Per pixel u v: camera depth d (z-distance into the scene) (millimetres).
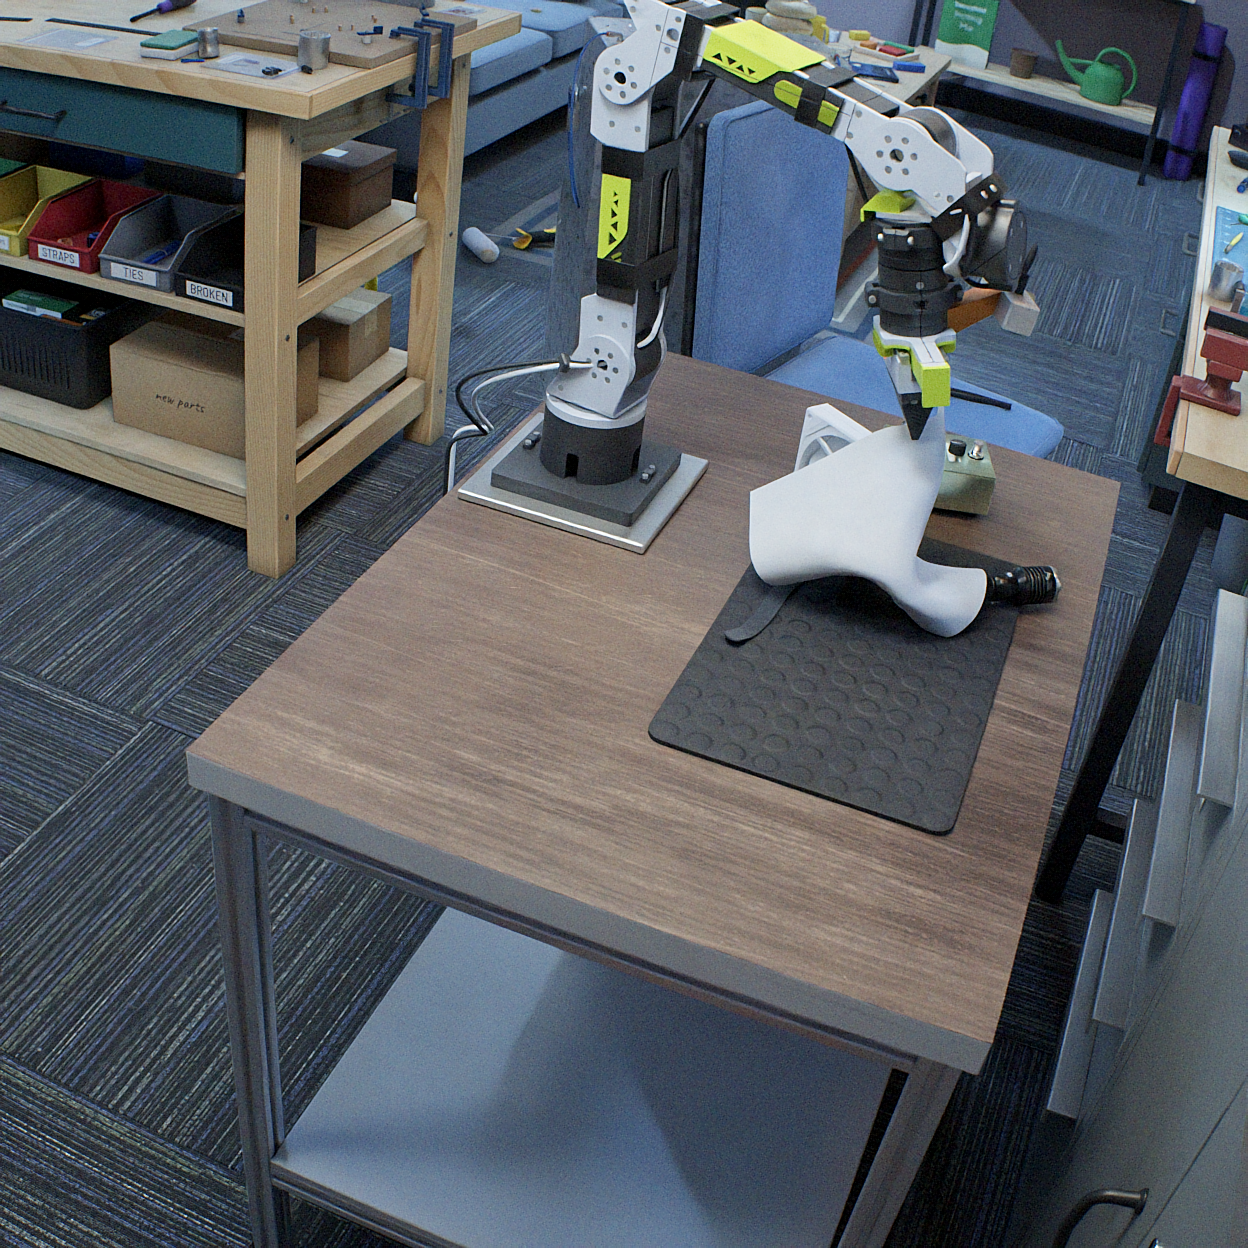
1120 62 5378
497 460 1457
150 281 2337
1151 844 1405
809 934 1007
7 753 2114
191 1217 1550
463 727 1142
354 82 2104
